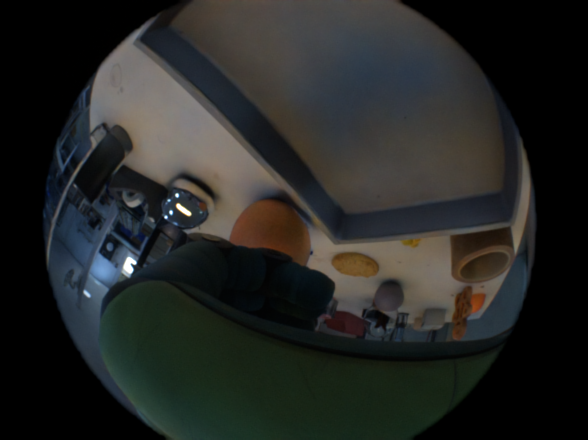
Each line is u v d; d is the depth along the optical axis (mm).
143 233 4484
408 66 80
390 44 72
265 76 122
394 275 334
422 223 160
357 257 304
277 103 141
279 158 162
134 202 325
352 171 176
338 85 113
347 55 92
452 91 76
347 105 125
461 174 124
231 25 84
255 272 56
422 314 511
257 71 120
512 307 646
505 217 94
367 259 303
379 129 131
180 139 215
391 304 323
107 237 3795
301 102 135
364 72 98
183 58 96
